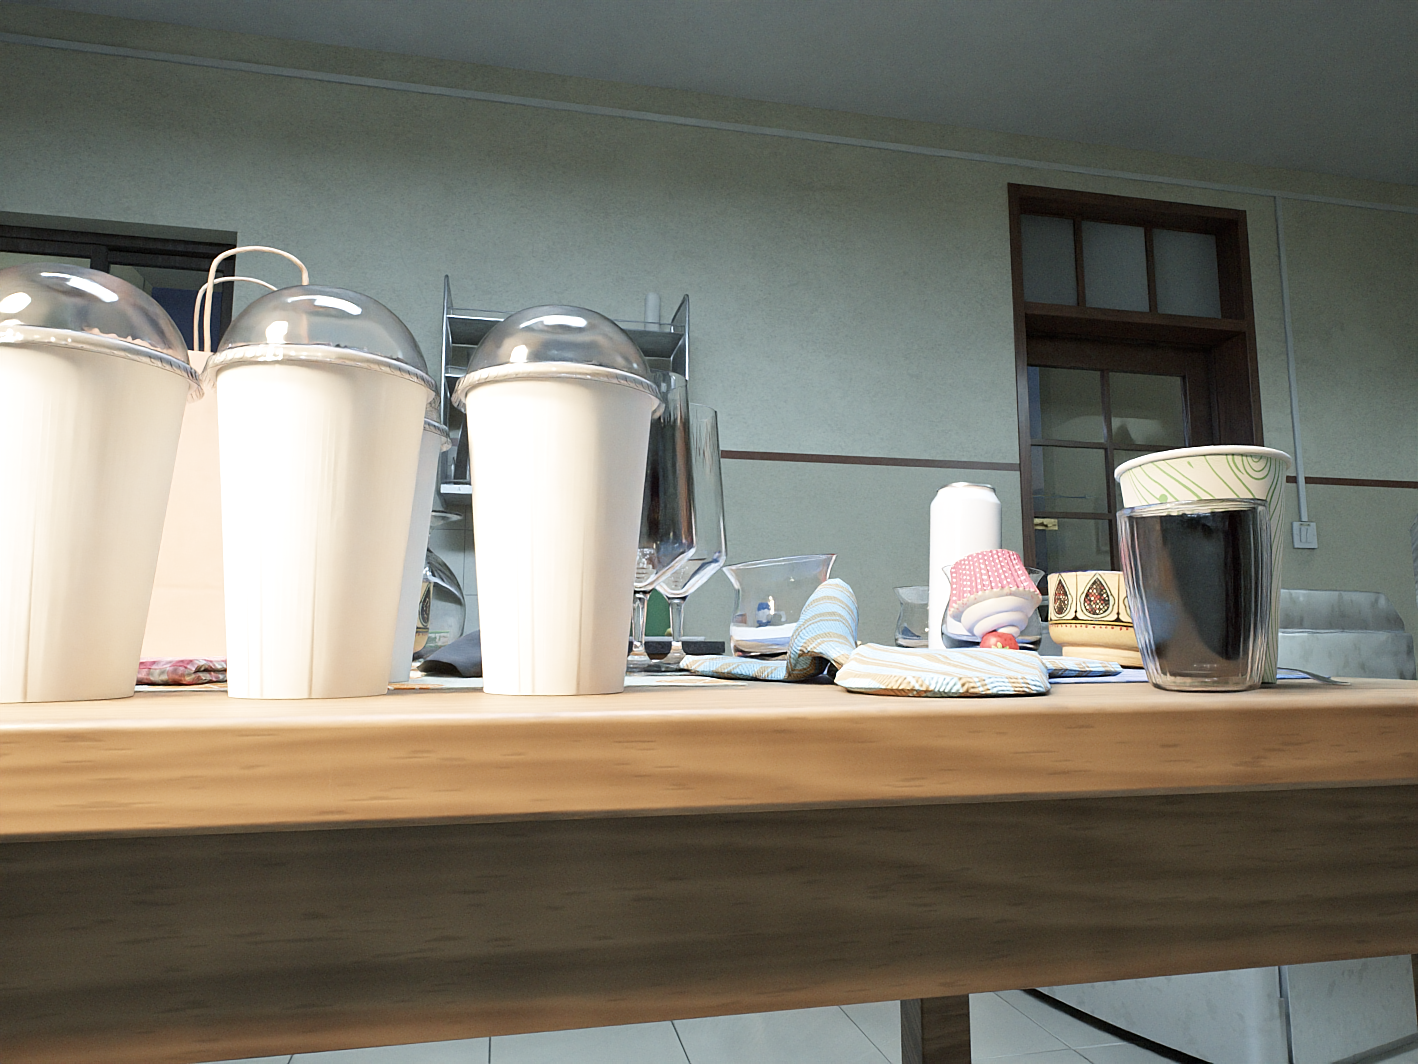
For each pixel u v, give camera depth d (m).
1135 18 2.796
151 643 0.679
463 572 2.800
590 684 0.377
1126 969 0.356
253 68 2.843
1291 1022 1.756
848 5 2.739
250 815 0.267
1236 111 3.288
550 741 0.288
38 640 0.331
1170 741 0.335
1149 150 3.550
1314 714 0.350
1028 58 2.988
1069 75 3.078
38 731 0.258
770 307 3.133
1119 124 3.371
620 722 0.293
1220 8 2.752
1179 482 0.443
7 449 0.330
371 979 0.299
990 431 3.257
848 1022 2.078
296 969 0.294
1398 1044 1.953
